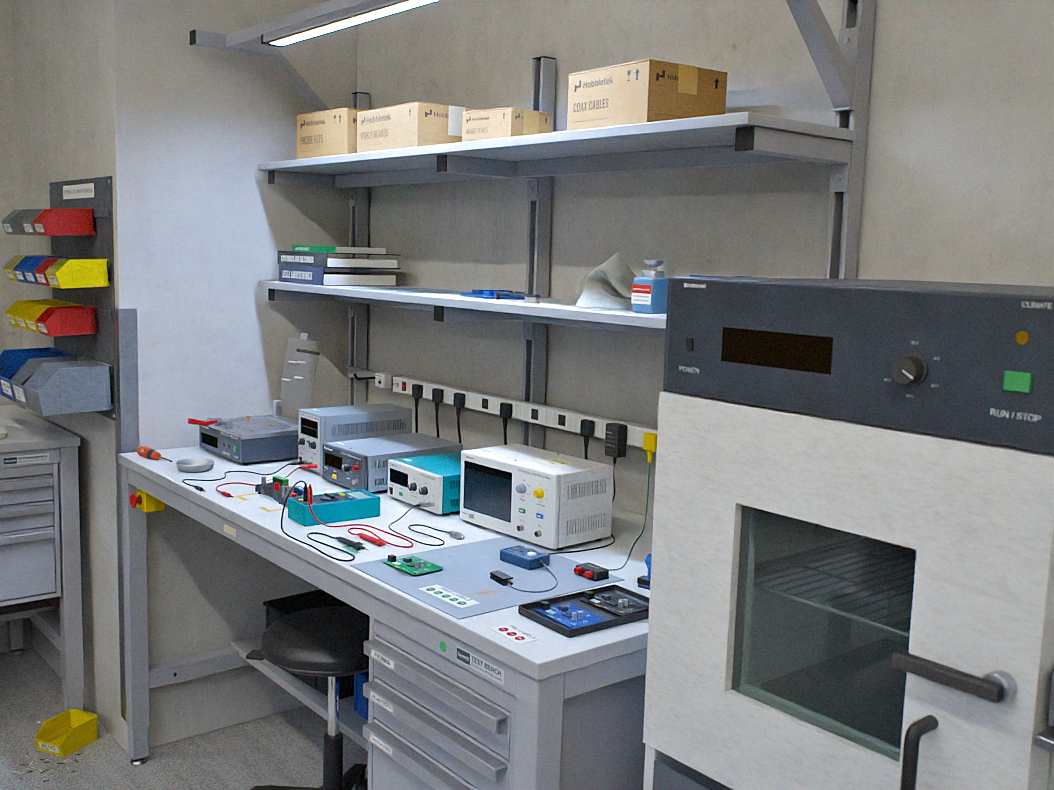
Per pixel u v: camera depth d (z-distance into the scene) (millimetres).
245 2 3013
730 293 1363
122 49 2815
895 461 1188
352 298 3119
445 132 2511
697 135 1853
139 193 2888
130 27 2821
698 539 1427
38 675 3591
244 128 3055
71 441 3112
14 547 3059
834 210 1912
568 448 2592
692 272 2245
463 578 1886
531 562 1945
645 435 2219
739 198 2136
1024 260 1695
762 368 1330
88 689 3326
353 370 3281
